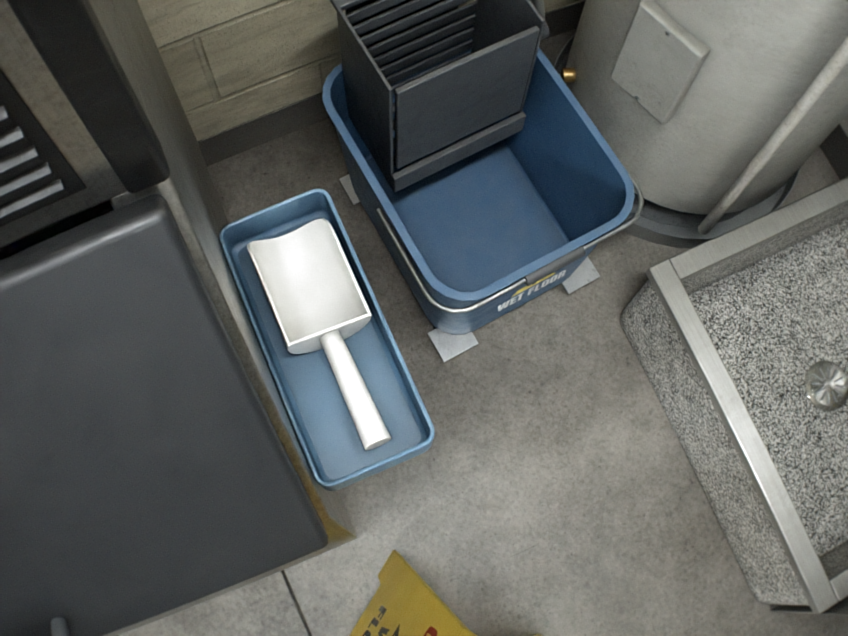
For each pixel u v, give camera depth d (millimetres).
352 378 819
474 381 1556
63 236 533
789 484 1459
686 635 1416
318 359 880
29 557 643
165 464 640
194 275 564
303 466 748
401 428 860
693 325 1333
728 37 1076
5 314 523
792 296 1573
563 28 1780
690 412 1424
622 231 1655
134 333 567
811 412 1502
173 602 733
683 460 1517
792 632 1416
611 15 1276
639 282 1623
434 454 1513
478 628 1418
